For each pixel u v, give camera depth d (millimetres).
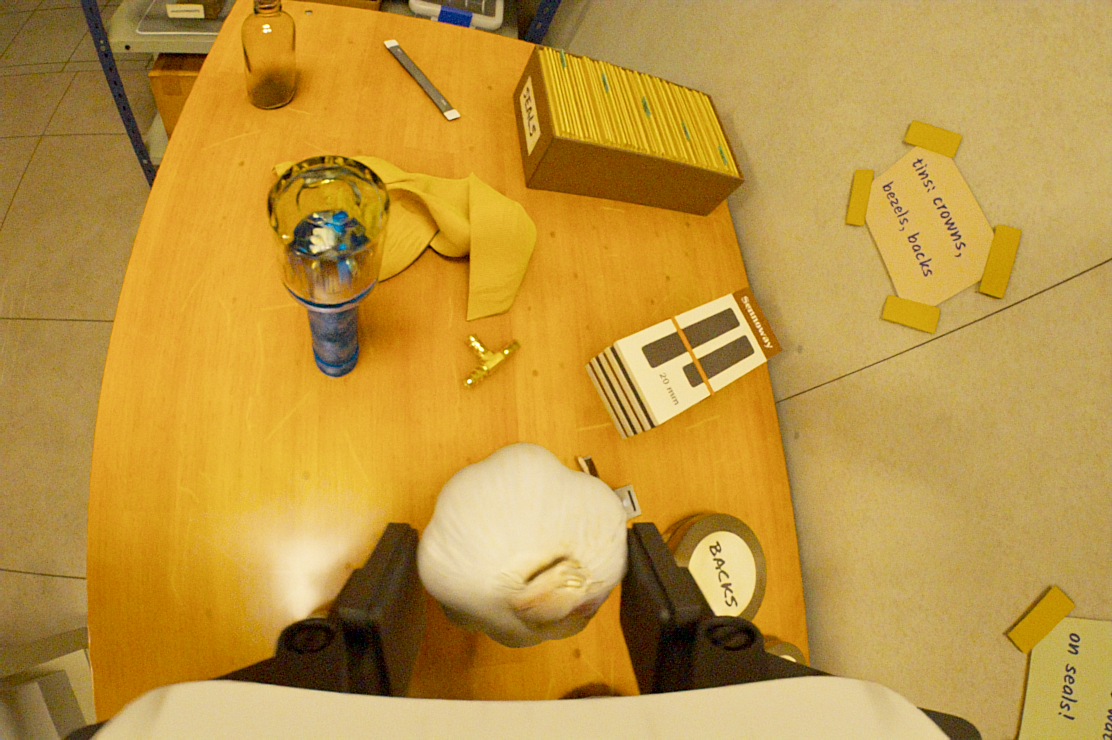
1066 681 178
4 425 728
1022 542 225
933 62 271
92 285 904
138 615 197
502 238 300
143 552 208
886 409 329
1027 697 198
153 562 209
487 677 265
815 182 391
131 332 236
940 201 282
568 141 338
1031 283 227
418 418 297
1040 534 214
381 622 82
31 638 636
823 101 374
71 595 712
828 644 355
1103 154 174
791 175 417
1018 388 236
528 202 382
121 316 235
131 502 213
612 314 380
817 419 391
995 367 251
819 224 389
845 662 336
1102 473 183
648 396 313
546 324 354
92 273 910
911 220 306
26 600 656
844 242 366
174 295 254
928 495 292
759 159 454
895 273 321
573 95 360
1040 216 218
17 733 396
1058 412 211
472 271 314
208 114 293
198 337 254
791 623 362
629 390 322
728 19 482
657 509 345
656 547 107
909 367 312
